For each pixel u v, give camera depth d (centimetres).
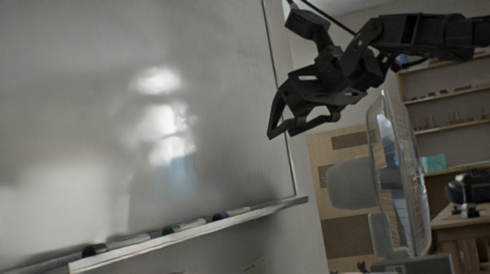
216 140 135.4
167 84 120.4
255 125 156.6
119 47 107.7
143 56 114.2
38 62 88.5
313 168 635.0
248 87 156.8
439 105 598.7
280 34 190.0
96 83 100.0
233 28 154.6
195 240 122.2
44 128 87.3
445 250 346.7
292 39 646.9
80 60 97.3
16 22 85.9
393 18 83.3
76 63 96.2
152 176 110.1
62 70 92.9
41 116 87.2
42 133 86.8
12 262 77.9
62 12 95.3
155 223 108.4
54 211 86.2
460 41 75.2
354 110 626.1
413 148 164.7
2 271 76.2
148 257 106.8
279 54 186.0
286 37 194.8
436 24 79.0
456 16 77.5
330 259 619.8
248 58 160.1
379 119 617.9
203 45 137.6
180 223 115.9
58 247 85.7
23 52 86.1
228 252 134.1
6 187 79.1
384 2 613.4
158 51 119.4
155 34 119.5
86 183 93.5
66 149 90.7
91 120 97.2
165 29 123.4
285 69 188.6
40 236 83.0
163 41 121.9
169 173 115.4
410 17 82.1
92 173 95.1
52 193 86.5
